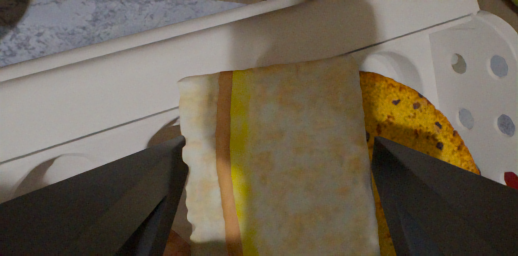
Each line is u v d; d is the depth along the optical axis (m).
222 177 0.130
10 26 0.260
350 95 0.127
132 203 0.106
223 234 0.129
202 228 0.130
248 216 0.128
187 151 0.132
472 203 0.095
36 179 0.201
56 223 0.087
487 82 0.232
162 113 0.173
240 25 0.187
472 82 0.239
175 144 0.135
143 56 0.171
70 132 0.160
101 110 0.164
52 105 0.158
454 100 0.252
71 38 0.273
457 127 0.255
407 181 0.117
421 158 0.122
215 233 0.129
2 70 0.217
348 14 0.201
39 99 0.157
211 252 0.129
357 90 0.128
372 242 0.123
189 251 0.163
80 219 0.089
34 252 0.077
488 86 0.232
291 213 0.127
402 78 0.265
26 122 0.155
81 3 0.273
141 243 0.120
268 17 0.192
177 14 0.296
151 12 0.290
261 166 0.129
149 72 0.170
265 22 0.189
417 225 0.122
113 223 0.097
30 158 0.157
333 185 0.126
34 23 0.265
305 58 0.192
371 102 0.209
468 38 0.234
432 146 0.212
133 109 0.167
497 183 0.105
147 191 0.114
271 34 0.188
